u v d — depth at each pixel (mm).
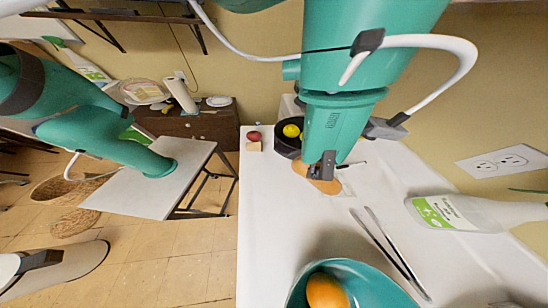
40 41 724
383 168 502
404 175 462
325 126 106
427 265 308
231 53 873
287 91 1187
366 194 426
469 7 303
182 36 771
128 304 770
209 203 1186
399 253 310
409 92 442
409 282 286
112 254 920
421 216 357
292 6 698
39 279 639
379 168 501
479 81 305
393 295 225
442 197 322
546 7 228
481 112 306
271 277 284
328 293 223
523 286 265
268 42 835
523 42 253
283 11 712
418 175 422
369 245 331
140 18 556
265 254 311
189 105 911
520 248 265
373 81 81
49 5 623
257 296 264
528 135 256
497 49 280
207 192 1256
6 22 652
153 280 841
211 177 1287
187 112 966
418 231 357
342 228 355
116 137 325
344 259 235
